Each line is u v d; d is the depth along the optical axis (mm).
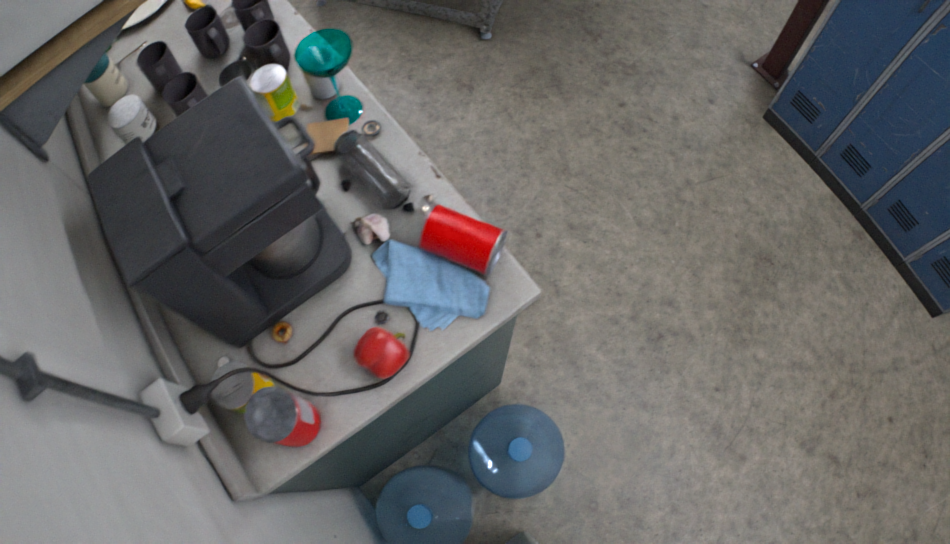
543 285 1931
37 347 504
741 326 1854
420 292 951
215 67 1173
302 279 930
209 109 700
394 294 948
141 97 1155
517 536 1576
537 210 2036
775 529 1584
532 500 1672
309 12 2458
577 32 2360
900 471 1611
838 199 2035
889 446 1651
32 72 637
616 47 2326
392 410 1004
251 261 881
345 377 911
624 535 1617
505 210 2039
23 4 574
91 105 1159
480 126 2176
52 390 487
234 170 661
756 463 1676
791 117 2020
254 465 857
